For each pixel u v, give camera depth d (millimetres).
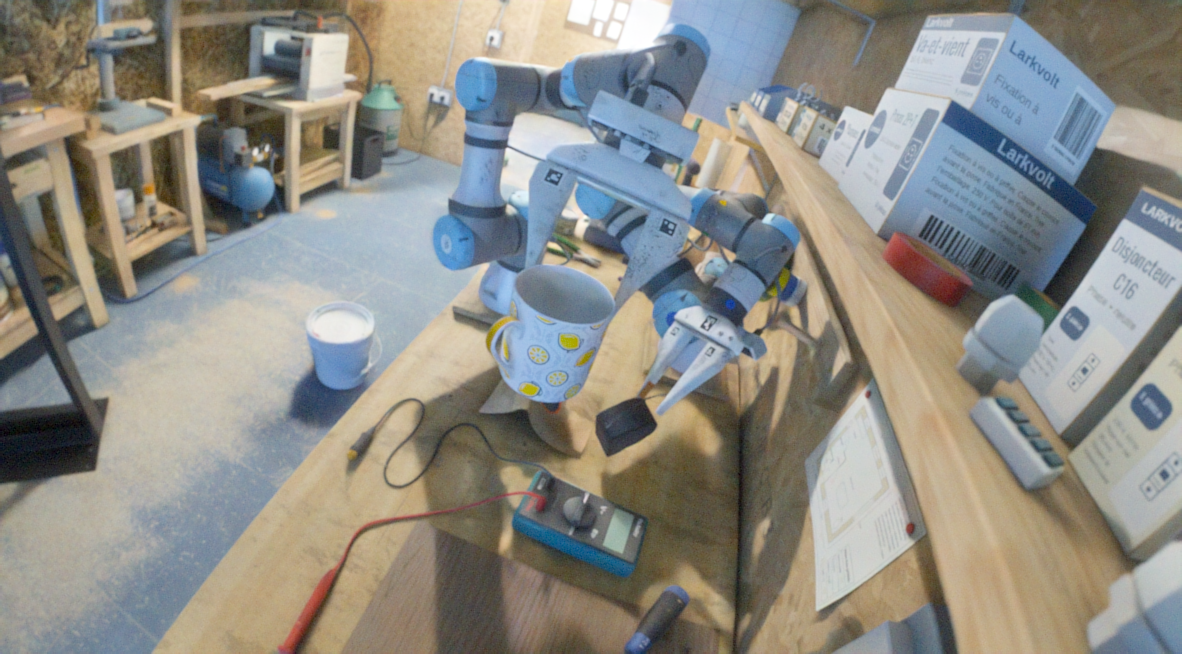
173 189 2033
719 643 507
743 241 637
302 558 434
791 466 603
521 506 553
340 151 2727
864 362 518
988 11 405
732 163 2548
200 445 1247
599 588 529
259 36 2025
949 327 182
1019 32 190
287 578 410
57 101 1151
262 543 426
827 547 438
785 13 1776
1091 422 127
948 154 237
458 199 681
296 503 479
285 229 2325
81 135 1149
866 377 502
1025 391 159
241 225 2222
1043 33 303
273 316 1808
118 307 1486
